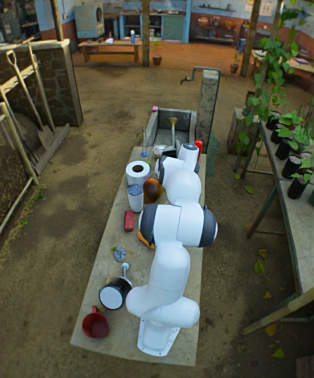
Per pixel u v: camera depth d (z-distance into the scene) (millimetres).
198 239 614
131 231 1351
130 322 1005
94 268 1185
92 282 1132
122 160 2724
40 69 2563
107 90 4011
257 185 2508
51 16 4335
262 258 1915
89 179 2513
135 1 5923
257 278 1792
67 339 1434
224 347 1432
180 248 608
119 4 6170
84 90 4037
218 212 2251
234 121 2637
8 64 2525
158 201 1506
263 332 1491
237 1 5676
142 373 1311
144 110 3515
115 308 946
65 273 1786
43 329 1463
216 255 1944
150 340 884
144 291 709
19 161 2121
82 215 2184
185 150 998
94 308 942
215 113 3518
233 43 6305
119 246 1271
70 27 5249
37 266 1806
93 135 3058
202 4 5926
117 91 3979
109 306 952
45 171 2580
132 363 1354
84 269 1822
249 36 4036
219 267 1867
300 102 4068
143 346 922
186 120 2696
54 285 1711
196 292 1114
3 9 6300
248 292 1712
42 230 2050
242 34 6403
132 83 4219
